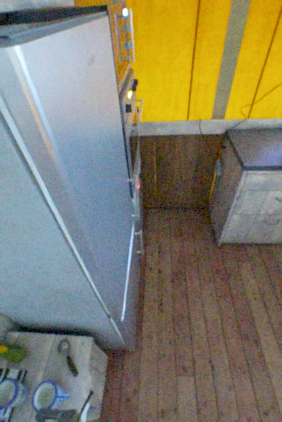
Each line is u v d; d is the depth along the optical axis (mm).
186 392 1269
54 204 405
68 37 355
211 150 1727
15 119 282
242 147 1474
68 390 882
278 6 1220
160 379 1320
